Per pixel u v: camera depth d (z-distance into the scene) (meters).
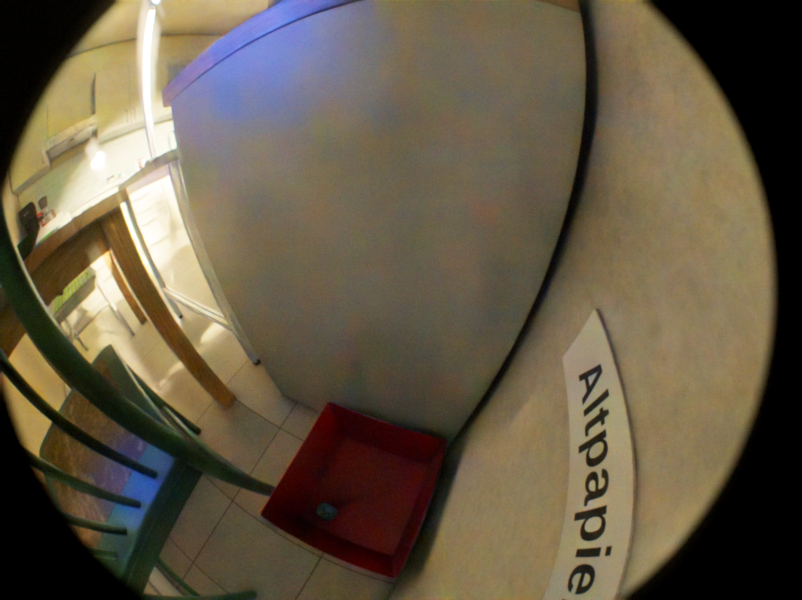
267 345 0.526
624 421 0.057
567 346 0.144
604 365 0.088
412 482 0.510
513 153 0.151
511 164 0.157
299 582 0.251
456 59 0.120
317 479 0.494
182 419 0.504
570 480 0.074
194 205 0.333
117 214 0.267
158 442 0.153
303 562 0.306
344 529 0.399
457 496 0.276
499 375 0.328
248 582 0.210
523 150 0.146
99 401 0.088
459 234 0.211
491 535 0.117
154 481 0.139
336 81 0.158
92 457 0.107
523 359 0.241
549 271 0.216
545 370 0.173
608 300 0.101
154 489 0.130
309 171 0.225
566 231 0.179
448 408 0.397
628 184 0.080
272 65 0.157
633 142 0.066
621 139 0.078
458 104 0.143
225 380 0.759
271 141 0.216
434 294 0.261
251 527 0.362
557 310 0.179
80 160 0.726
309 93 0.172
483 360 0.293
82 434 0.061
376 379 0.418
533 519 0.085
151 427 0.147
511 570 0.062
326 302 0.339
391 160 0.192
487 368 0.299
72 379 0.064
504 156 0.155
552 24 0.067
